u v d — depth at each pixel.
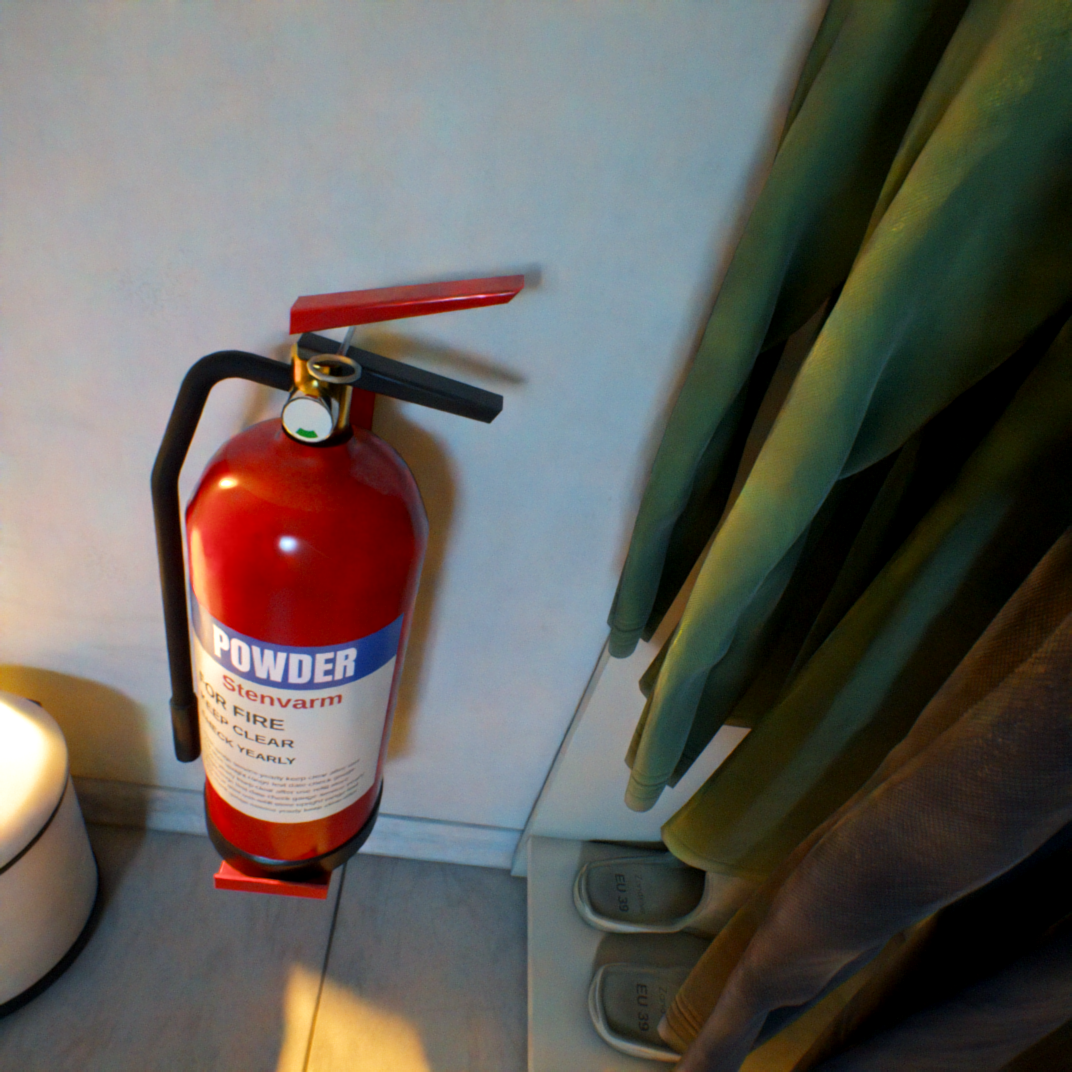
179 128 0.405
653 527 0.422
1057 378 0.243
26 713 0.625
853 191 0.311
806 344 0.454
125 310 0.469
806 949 0.200
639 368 0.499
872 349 0.231
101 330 0.477
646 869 0.802
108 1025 0.677
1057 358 0.242
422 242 0.445
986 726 0.146
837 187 0.311
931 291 0.226
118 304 0.467
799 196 0.309
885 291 0.221
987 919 0.227
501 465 0.547
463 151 0.414
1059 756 0.137
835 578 0.485
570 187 0.426
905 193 0.213
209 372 0.384
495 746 0.769
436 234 0.442
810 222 0.324
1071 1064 0.318
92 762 0.781
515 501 0.568
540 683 0.705
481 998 0.769
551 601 0.637
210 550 0.399
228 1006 0.710
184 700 0.540
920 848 0.170
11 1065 0.639
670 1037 0.312
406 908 0.821
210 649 0.447
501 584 0.623
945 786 0.158
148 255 0.448
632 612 0.463
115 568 0.607
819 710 0.344
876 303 0.223
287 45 0.381
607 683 0.656
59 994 0.686
